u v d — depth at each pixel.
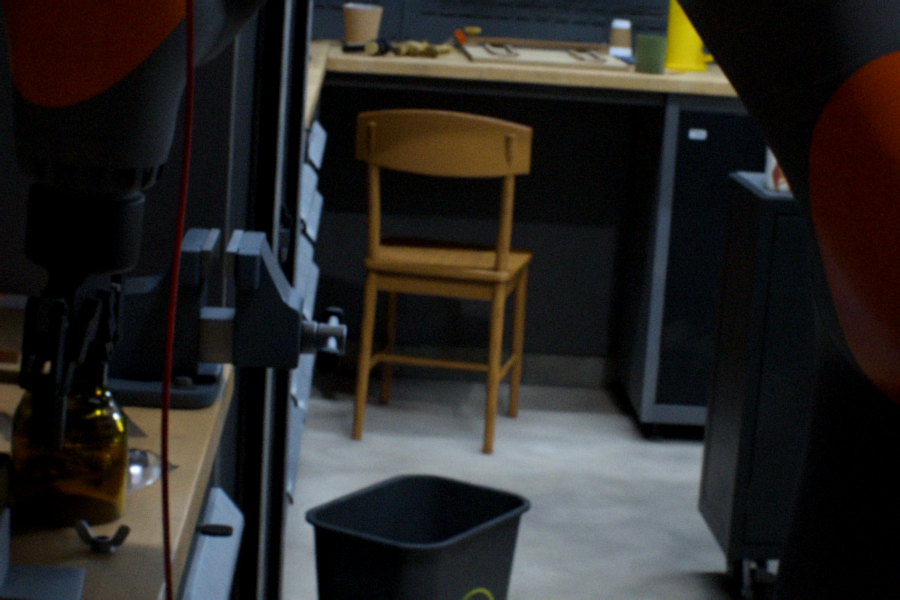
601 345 5.789
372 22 5.280
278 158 2.139
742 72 1.068
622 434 5.330
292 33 2.950
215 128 1.773
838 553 1.115
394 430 5.222
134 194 1.290
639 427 5.412
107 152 1.239
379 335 5.757
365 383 5.092
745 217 3.945
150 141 1.254
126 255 1.282
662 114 5.151
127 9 1.205
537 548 4.346
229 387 1.757
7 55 1.753
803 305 3.845
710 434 4.169
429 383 5.745
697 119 5.090
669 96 5.075
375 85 5.070
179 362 1.637
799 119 1.042
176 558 1.274
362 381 5.088
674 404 5.228
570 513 4.611
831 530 1.127
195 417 1.595
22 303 1.651
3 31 1.749
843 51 1.028
